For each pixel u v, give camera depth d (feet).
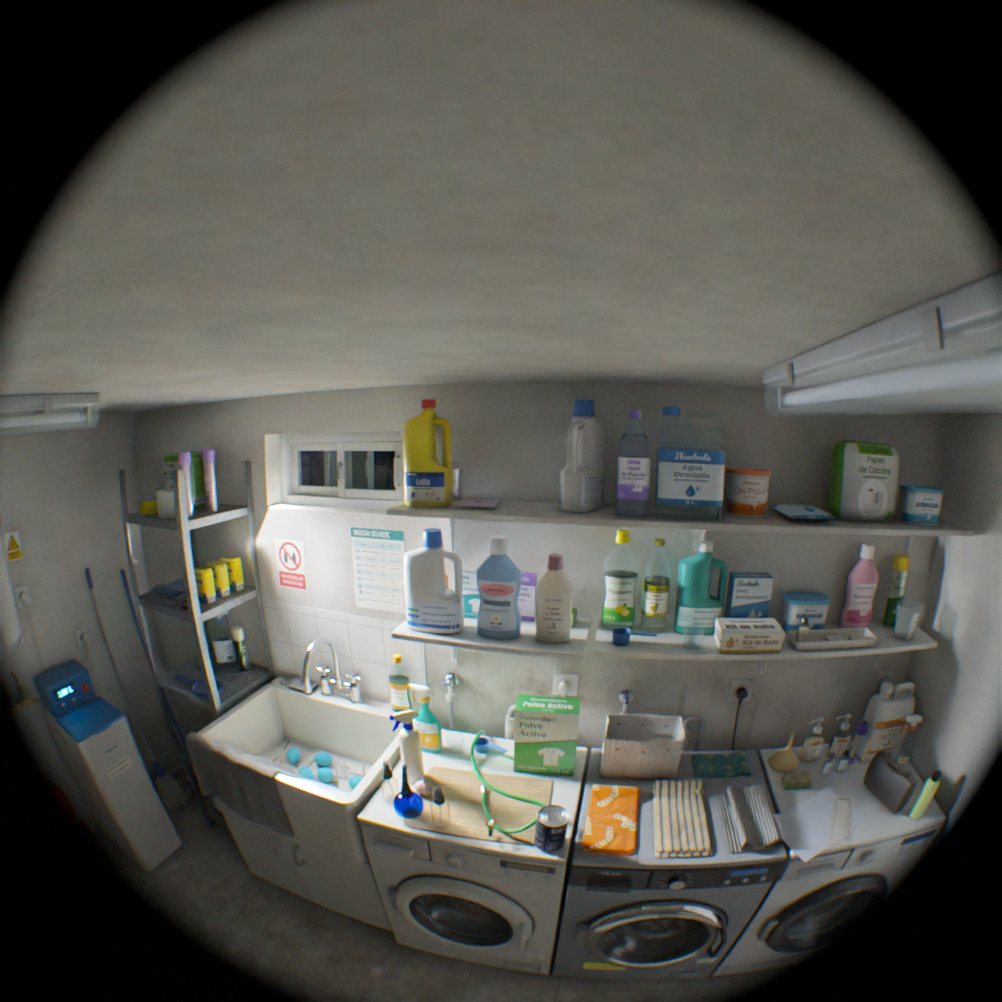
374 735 5.508
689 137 0.553
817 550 4.422
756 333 1.901
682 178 0.693
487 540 5.179
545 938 3.539
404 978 3.521
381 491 5.722
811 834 3.042
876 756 3.404
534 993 3.396
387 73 0.418
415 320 1.977
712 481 3.851
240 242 0.909
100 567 5.634
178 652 6.720
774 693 4.697
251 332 1.915
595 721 5.196
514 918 3.377
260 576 5.963
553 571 4.361
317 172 0.662
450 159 0.673
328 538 5.617
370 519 5.453
